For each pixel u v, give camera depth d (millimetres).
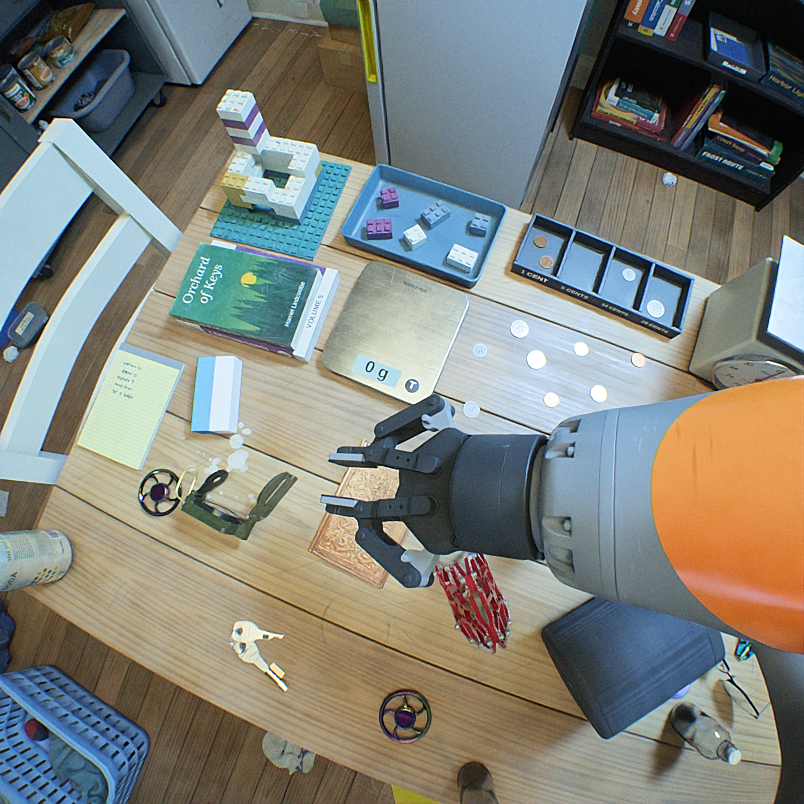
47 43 1049
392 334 524
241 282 518
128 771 929
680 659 350
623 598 186
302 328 521
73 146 401
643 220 1406
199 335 551
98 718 1009
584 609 418
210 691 451
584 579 192
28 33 1159
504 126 912
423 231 573
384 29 787
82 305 501
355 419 519
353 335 525
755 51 1034
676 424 176
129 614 472
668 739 424
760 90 1016
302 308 507
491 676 450
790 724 173
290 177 545
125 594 478
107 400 528
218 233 578
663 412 188
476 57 776
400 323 527
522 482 215
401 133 1056
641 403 515
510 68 771
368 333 525
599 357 529
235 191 539
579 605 464
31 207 395
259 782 1046
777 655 200
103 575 483
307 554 485
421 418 295
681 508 157
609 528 175
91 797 933
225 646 463
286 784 1044
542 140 1011
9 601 1166
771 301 409
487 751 431
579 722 434
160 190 1491
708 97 1153
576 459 194
